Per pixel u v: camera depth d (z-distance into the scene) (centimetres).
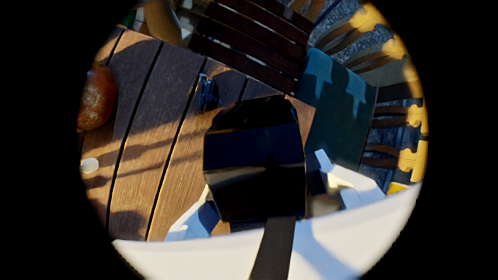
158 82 22.6
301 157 5.9
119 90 21.2
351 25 65.9
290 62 56.7
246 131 6.7
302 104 28.8
